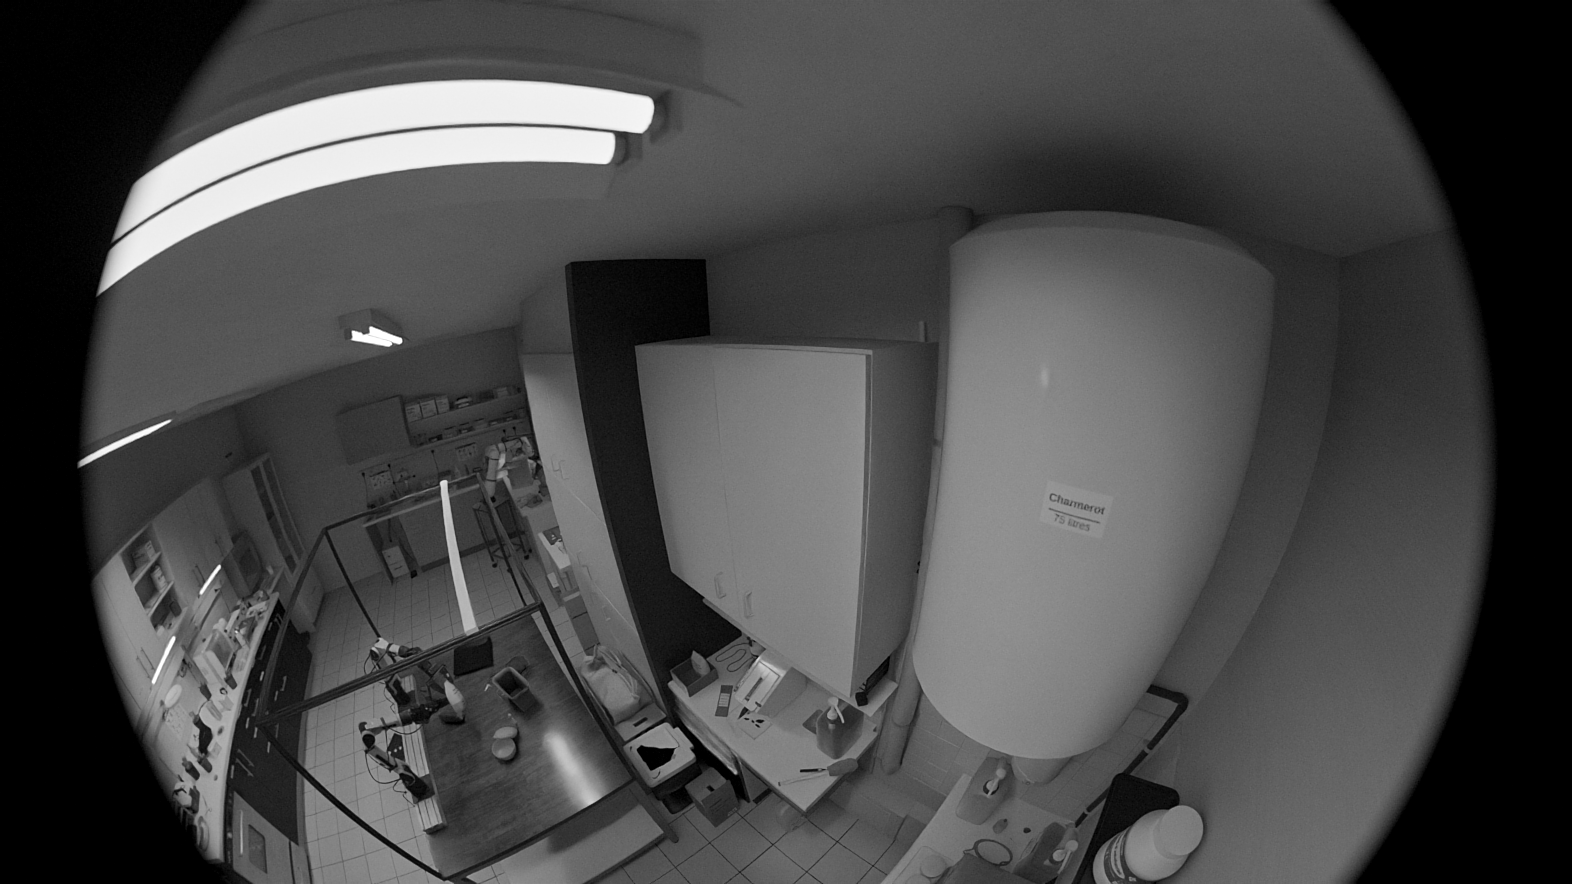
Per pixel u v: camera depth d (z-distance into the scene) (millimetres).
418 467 3959
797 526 990
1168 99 168
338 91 70
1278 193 196
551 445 1934
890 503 917
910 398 881
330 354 1583
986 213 745
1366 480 187
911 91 292
